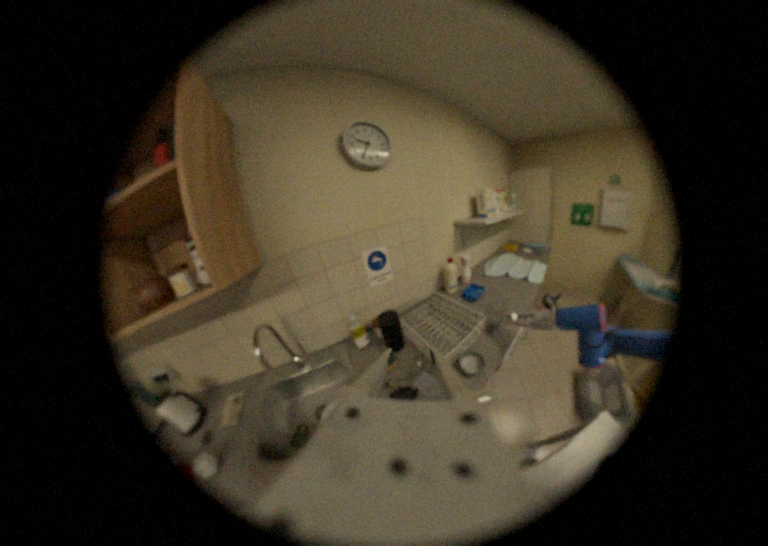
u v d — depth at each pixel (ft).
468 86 1.697
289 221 1.626
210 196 0.634
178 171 0.308
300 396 1.739
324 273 2.010
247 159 1.110
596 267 2.943
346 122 1.584
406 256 2.683
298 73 0.933
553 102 1.282
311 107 1.267
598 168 1.840
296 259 1.765
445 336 2.061
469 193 3.321
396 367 1.734
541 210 3.924
